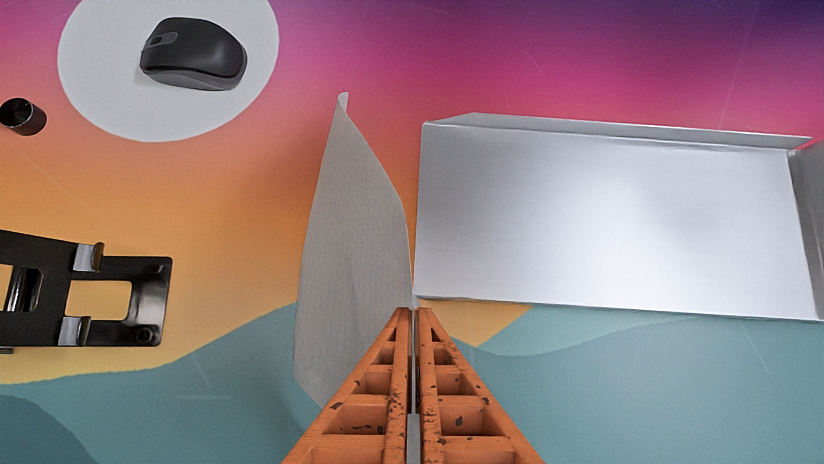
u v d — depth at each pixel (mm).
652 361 364
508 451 68
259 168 396
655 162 411
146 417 339
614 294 377
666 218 397
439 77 428
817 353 371
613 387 358
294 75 422
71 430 334
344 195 253
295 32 435
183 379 347
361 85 422
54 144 394
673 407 355
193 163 395
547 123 401
